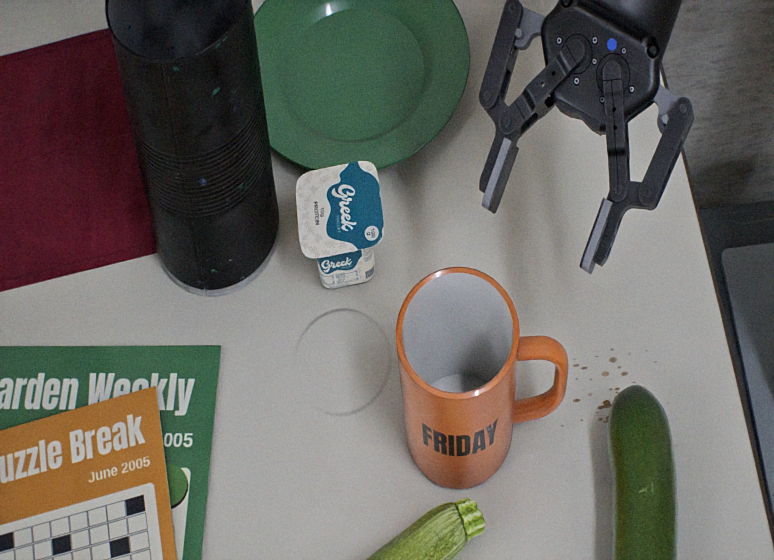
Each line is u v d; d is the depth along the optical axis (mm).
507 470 938
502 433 907
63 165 1097
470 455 901
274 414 971
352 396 975
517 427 954
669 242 1024
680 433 943
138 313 1021
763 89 1609
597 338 986
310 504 935
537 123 1089
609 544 906
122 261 1046
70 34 1172
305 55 1134
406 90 1108
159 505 931
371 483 940
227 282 1017
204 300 1024
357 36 1141
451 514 892
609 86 847
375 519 926
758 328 1504
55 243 1058
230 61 891
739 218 1593
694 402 955
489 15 1150
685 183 1051
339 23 1149
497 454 918
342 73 1121
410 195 1060
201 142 918
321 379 983
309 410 971
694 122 1633
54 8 1190
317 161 1062
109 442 958
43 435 964
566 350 983
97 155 1099
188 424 967
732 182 1713
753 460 929
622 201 851
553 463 939
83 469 948
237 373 990
